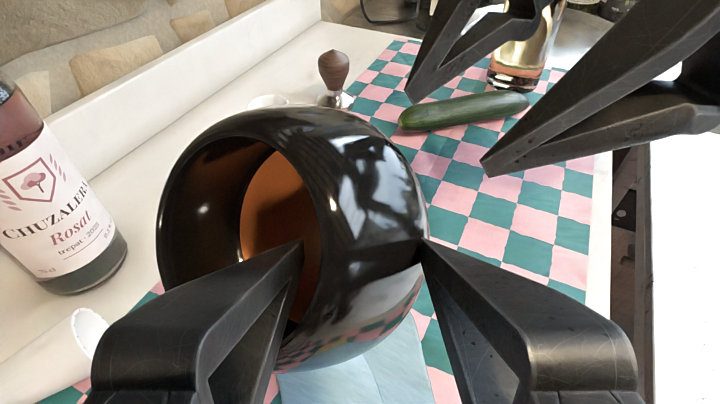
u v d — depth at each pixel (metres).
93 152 0.439
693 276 0.419
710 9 0.091
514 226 0.398
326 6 0.867
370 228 0.124
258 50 0.644
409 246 0.138
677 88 0.126
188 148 0.146
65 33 0.402
